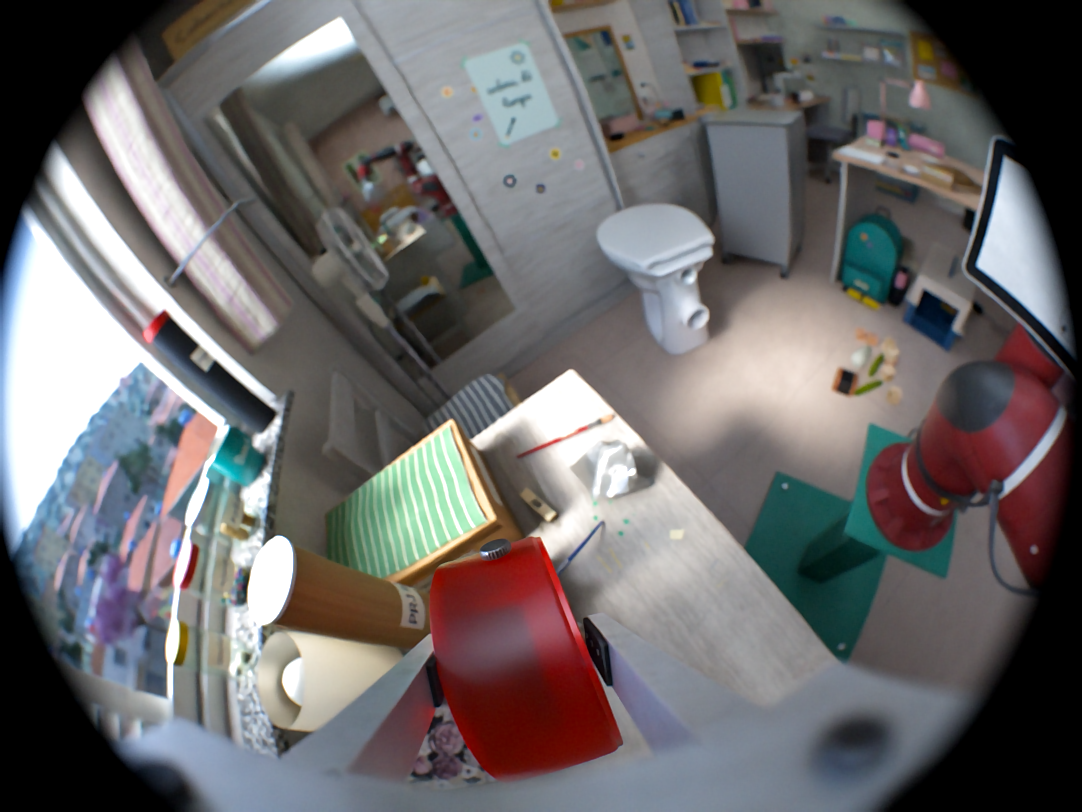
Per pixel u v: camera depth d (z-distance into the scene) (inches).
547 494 21.31
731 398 50.12
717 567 14.44
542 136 47.81
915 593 20.25
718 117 46.22
